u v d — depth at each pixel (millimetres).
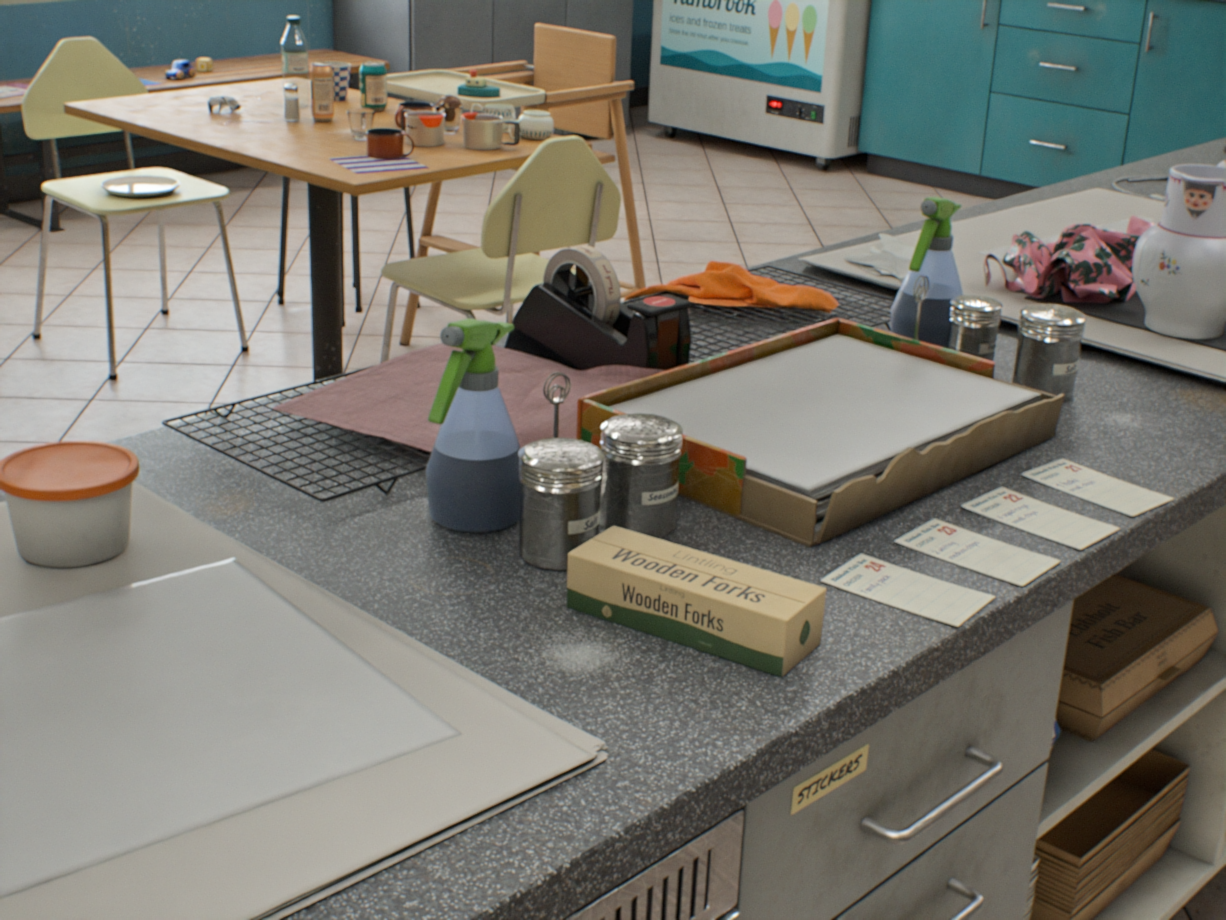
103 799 1099
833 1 6948
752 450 1617
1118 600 2081
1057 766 1857
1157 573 2156
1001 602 1440
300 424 1764
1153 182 3079
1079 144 6513
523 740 1188
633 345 1857
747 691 1280
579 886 1083
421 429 1718
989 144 6776
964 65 6763
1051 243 2376
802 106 7179
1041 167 6646
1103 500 1657
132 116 3970
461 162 3645
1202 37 6088
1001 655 1490
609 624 1373
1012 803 1603
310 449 1700
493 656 1315
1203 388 1995
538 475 1431
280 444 1668
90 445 1469
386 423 1728
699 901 1200
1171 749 2206
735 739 1215
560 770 1154
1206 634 2063
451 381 1466
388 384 1839
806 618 1315
